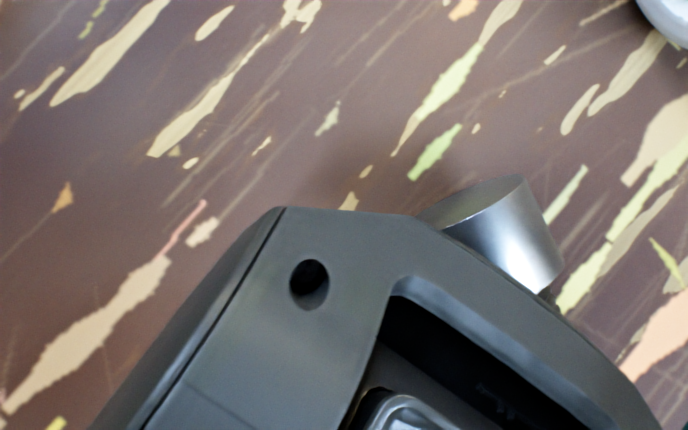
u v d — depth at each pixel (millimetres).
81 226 170
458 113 182
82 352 168
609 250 185
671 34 179
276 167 176
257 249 67
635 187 187
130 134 172
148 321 170
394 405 65
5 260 167
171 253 172
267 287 65
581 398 81
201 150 174
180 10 175
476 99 183
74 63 172
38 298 168
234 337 61
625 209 186
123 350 169
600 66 188
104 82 172
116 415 72
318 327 66
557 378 81
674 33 178
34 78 170
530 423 87
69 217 169
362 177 178
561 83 186
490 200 153
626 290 185
